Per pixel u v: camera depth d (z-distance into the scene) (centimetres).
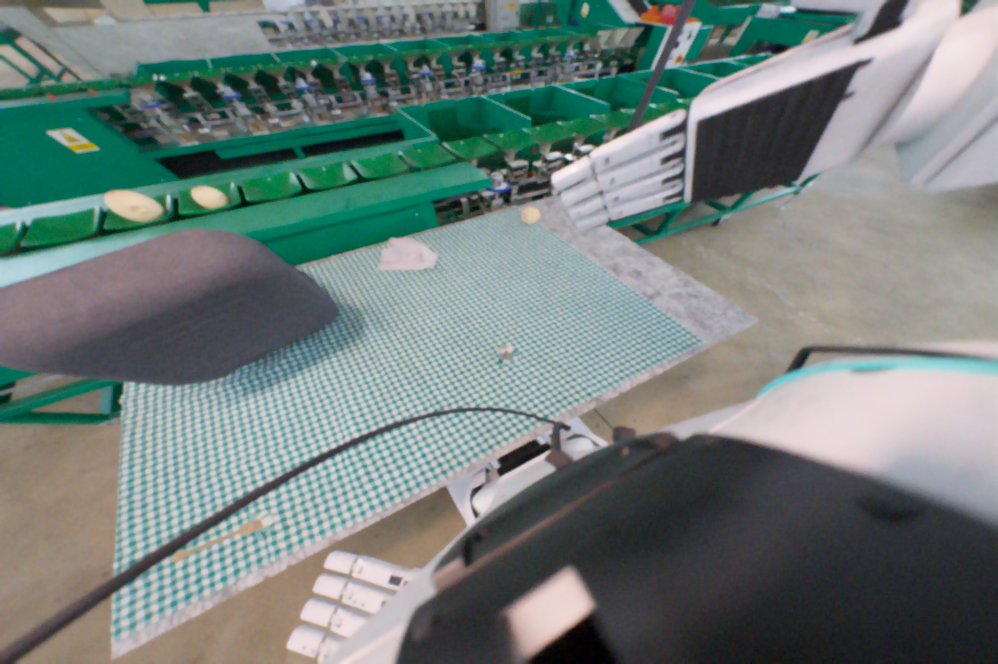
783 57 12.4
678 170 17.9
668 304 60.4
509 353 48.1
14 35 215.2
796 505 5.0
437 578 7.0
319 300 40.6
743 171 16.3
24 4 199.9
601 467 9.5
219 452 42.8
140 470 41.2
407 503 39.0
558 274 65.8
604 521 6.4
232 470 41.1
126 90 121.8
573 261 68.4
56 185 133.4
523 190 111.1
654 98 127.1
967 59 9.9
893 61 10.6
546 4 344.6
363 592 21.3
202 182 74.9
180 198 67.7
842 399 7.5
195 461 42.1
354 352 53.2
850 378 8.3
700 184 17.8
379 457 42.4
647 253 70.3
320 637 20.1
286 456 42.5
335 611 21.2
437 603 6.2
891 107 12.1
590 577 5.1
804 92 12.0
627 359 52.4
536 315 58.5
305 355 52.8
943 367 7.1
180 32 233.9
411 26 289.1
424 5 290.1
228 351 36.2
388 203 69.7
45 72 223.5
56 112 114.8
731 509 5.4
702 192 18.4
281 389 48.8
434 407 46.6
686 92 144.7
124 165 137.1
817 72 11.5
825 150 14.3
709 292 62.5
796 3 9.9
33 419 85.5
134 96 277.6
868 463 5.6
